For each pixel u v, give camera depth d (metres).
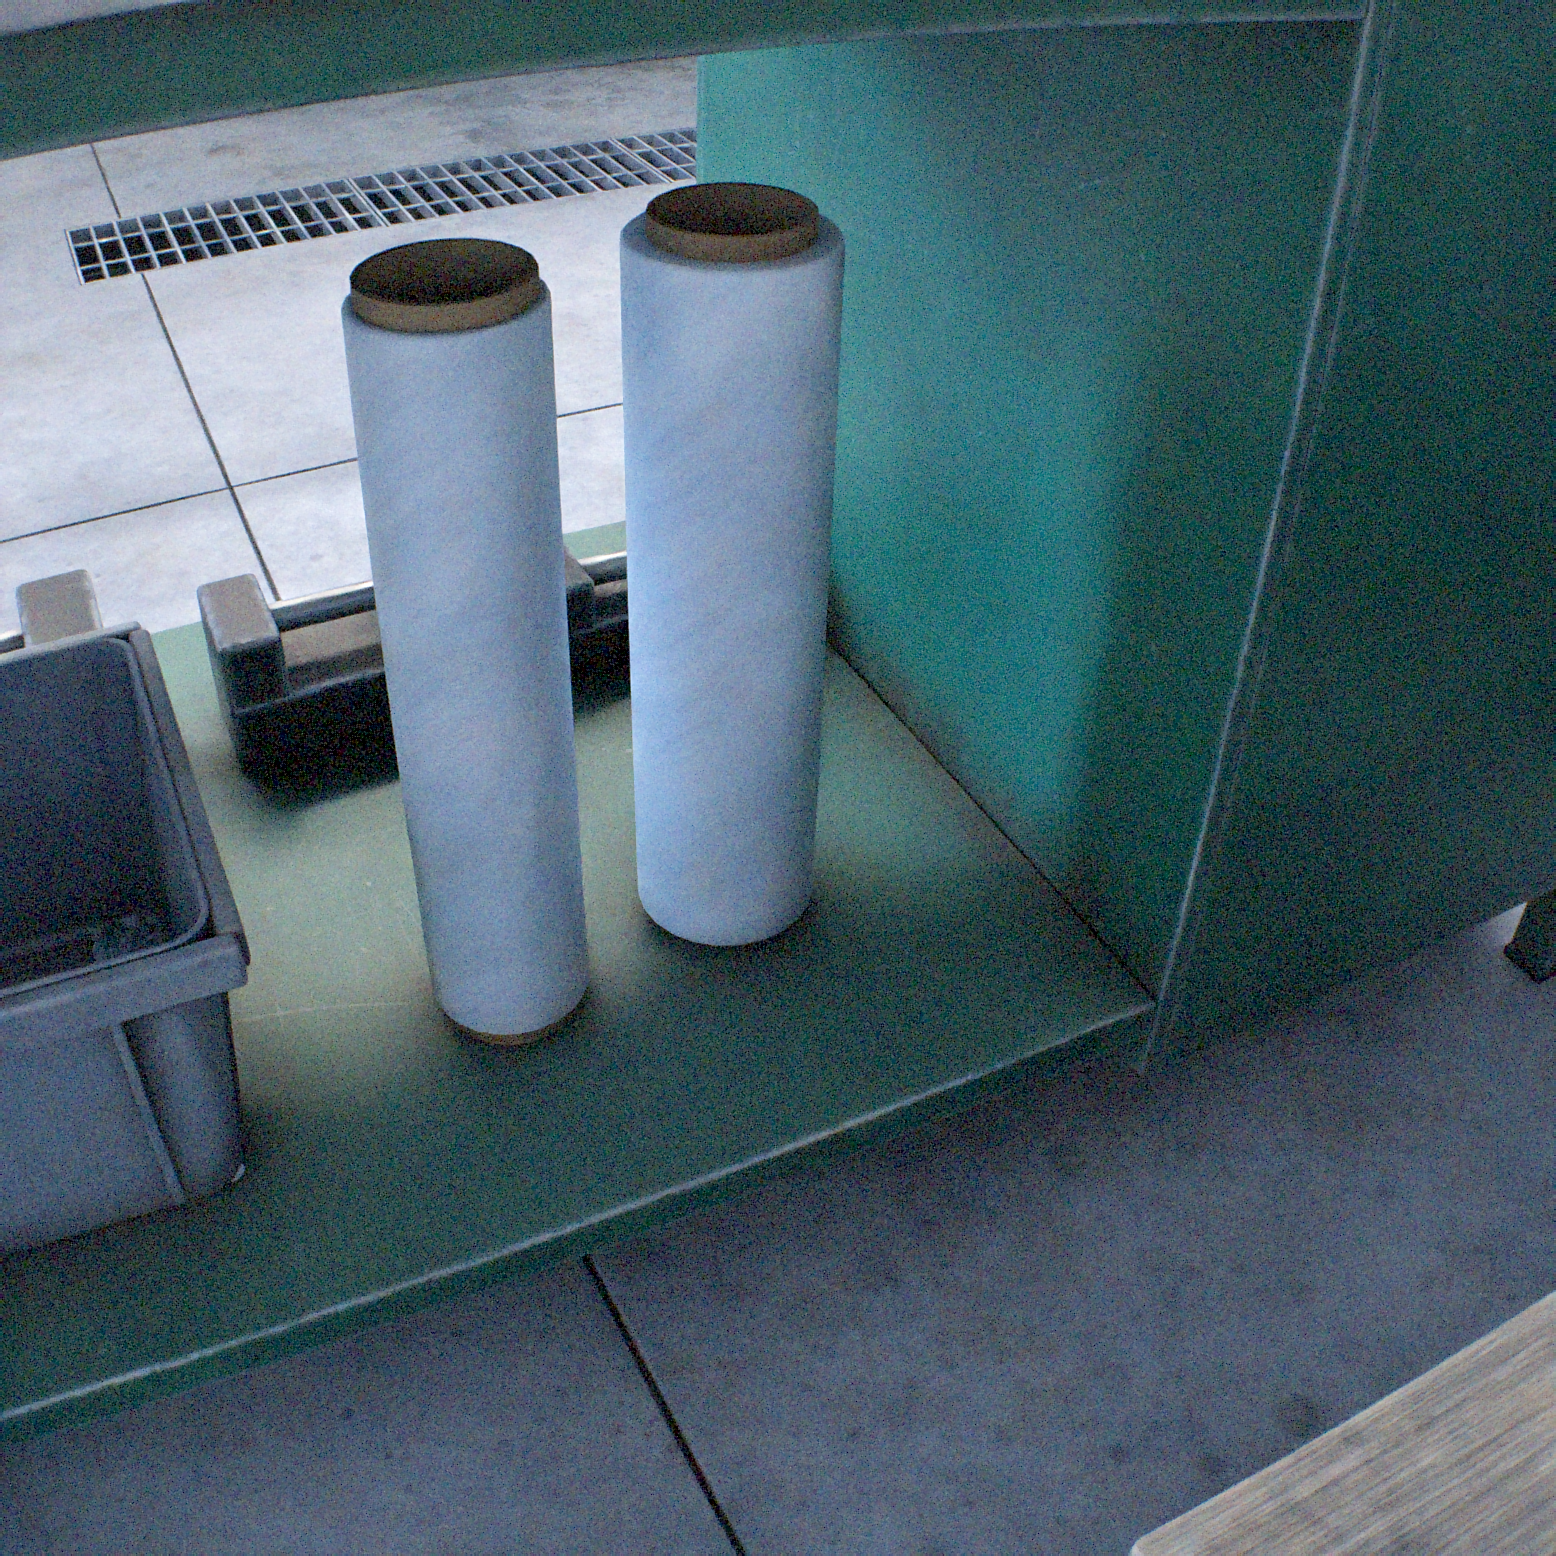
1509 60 0.679
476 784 0.818
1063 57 0.823
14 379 2.091
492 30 0.480
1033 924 1.036
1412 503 0.825
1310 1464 0.201
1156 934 0.969
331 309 2.269
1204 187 0.756
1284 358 0.741
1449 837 1.046
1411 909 1.076
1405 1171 1.113
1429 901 1.083
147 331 2.212
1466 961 1.284
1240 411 0.780
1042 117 0.855
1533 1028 1.224
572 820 0.879
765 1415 0.958
